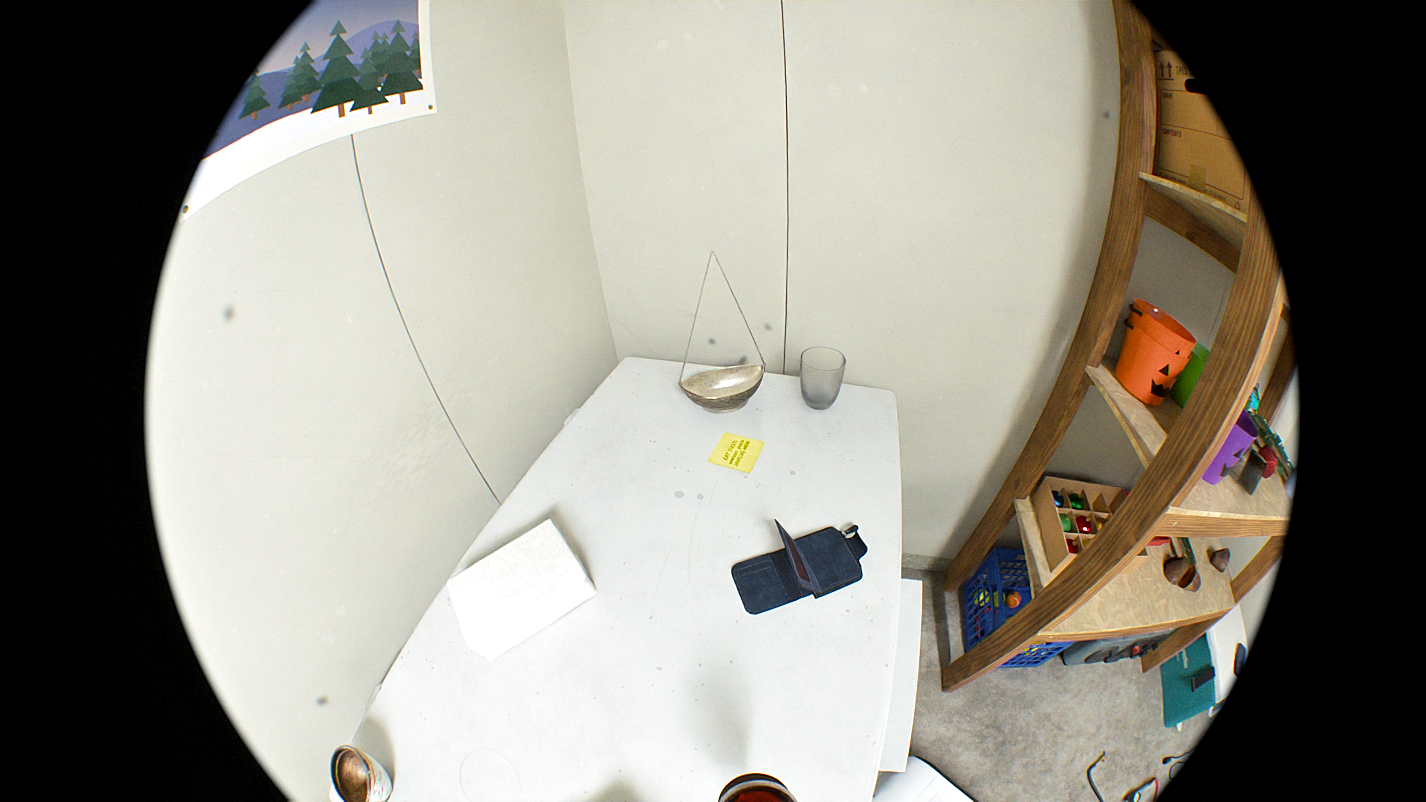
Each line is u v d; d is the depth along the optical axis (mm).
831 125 574
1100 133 352
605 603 450
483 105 448
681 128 652
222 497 165
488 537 527
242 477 200
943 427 900
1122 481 765
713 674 377
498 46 408
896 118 525
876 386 896
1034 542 732
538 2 423
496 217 573
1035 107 396
